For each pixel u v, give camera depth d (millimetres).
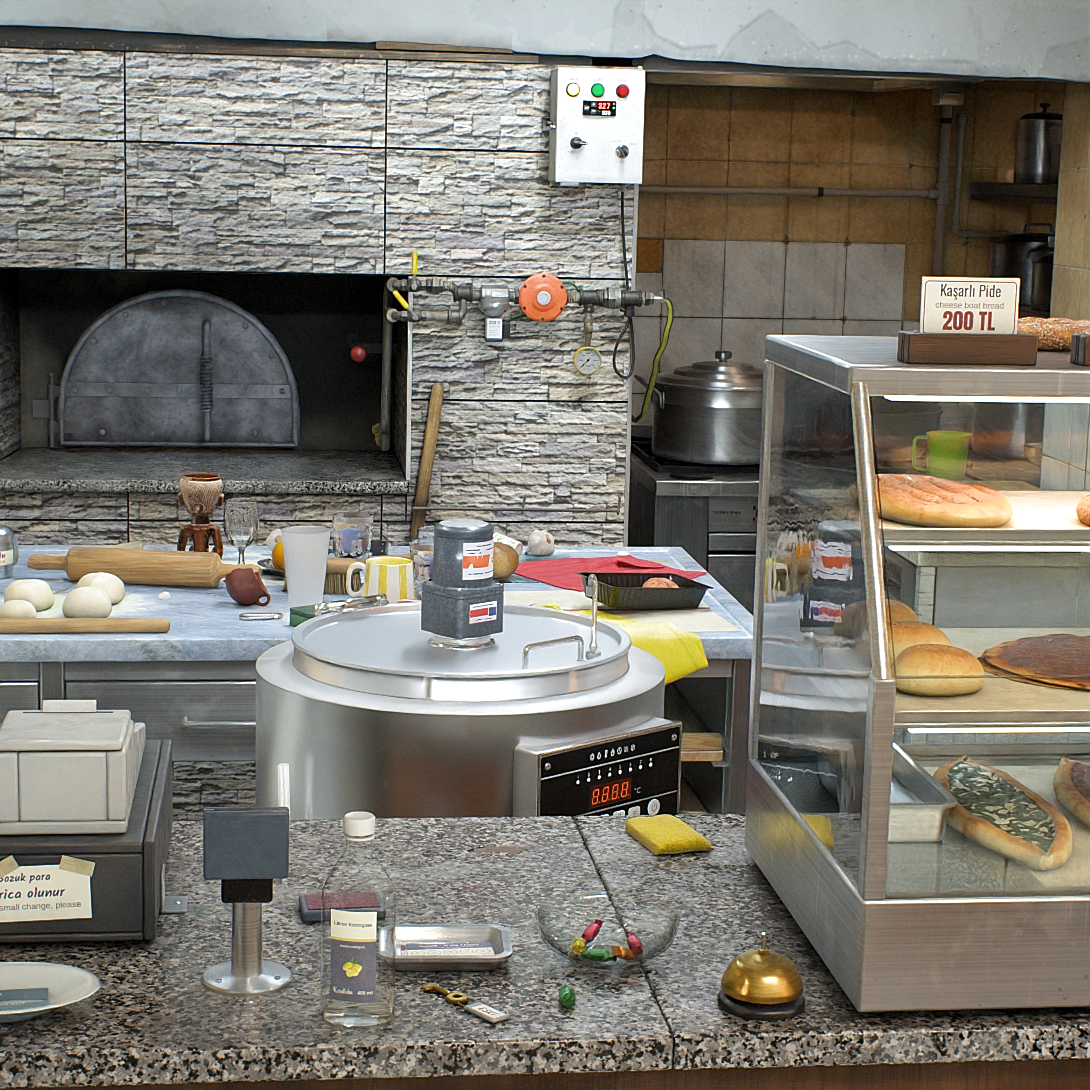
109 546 4387
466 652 3178
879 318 7559
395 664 3092
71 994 2101
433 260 5299
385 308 5444
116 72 5132
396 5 5292
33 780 2253
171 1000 2129
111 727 2310
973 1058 2114
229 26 5253
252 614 3952
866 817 2077
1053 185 6703
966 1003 2120
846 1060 2098
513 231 5311
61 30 5235
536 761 2938
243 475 5390
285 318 5823
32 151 5140
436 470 5387
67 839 2255
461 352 5346
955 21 5466
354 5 5280
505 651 3191
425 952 2252
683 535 6461
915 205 7507
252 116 5188
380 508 5387
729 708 3957
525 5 5330
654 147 7363
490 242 5309
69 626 3773
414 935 2291
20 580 3960
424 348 5333
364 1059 2038
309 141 5214
